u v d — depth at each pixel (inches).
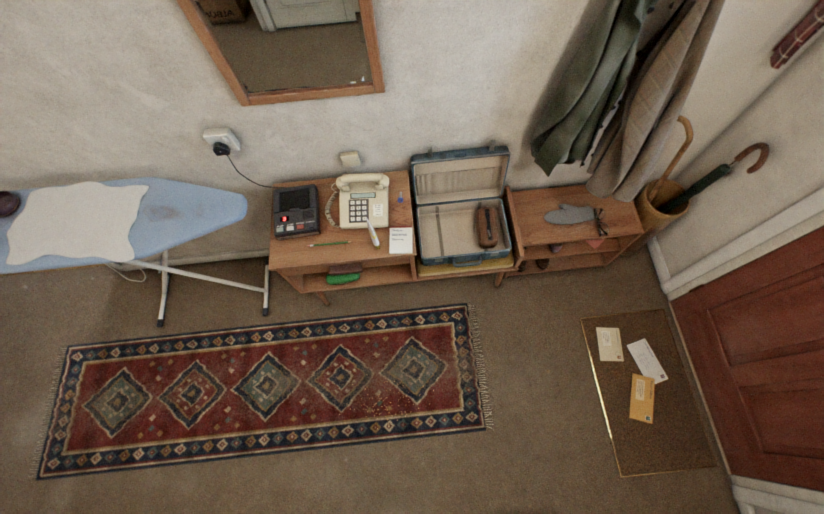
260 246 84.81
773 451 60.92
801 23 44.50
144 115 48.26
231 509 70.14
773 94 54.25
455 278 85.37
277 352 80.20
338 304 83.87
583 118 47.03
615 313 81.55
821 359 51.51
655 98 43.07
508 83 49.52
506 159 61.90
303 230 57.41
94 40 38.88
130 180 56.34
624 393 75.50
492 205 71.12
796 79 50.89
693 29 38.24
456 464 71.87
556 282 84.41
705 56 48.75
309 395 76.89
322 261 57.67
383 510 69.46
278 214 58.48
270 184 64.23
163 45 40.11
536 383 76.78
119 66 41.79
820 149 48.85
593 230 69.67
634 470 70.59
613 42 39.13
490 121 55.67
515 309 82.43
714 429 72.82
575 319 81.30
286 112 50.19
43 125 48.09
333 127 53.56
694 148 67.20
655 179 75.61
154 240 52.60
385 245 58.37
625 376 76.66
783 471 58.99
